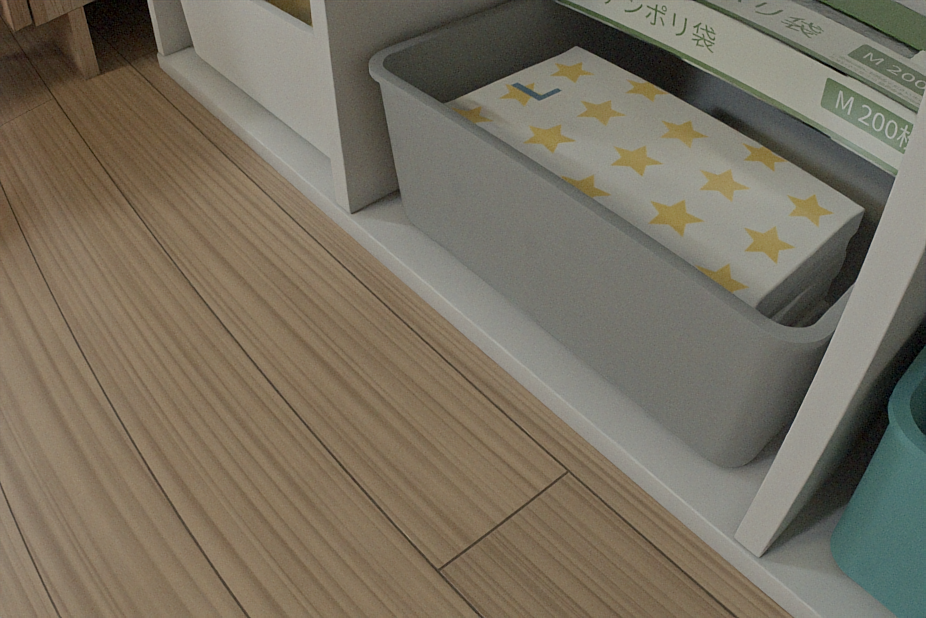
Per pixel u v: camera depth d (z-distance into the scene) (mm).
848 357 219
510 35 436
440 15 413
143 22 699
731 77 366
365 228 447
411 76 405
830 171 475
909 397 234
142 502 340
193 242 465
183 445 363
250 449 363
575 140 369
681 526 332
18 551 317
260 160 522
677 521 334
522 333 392
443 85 423
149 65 631
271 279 442
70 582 309
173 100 585
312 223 475
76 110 587
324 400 383
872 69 319
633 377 346
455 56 418
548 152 362
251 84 531
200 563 320
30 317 423
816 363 297
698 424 324
